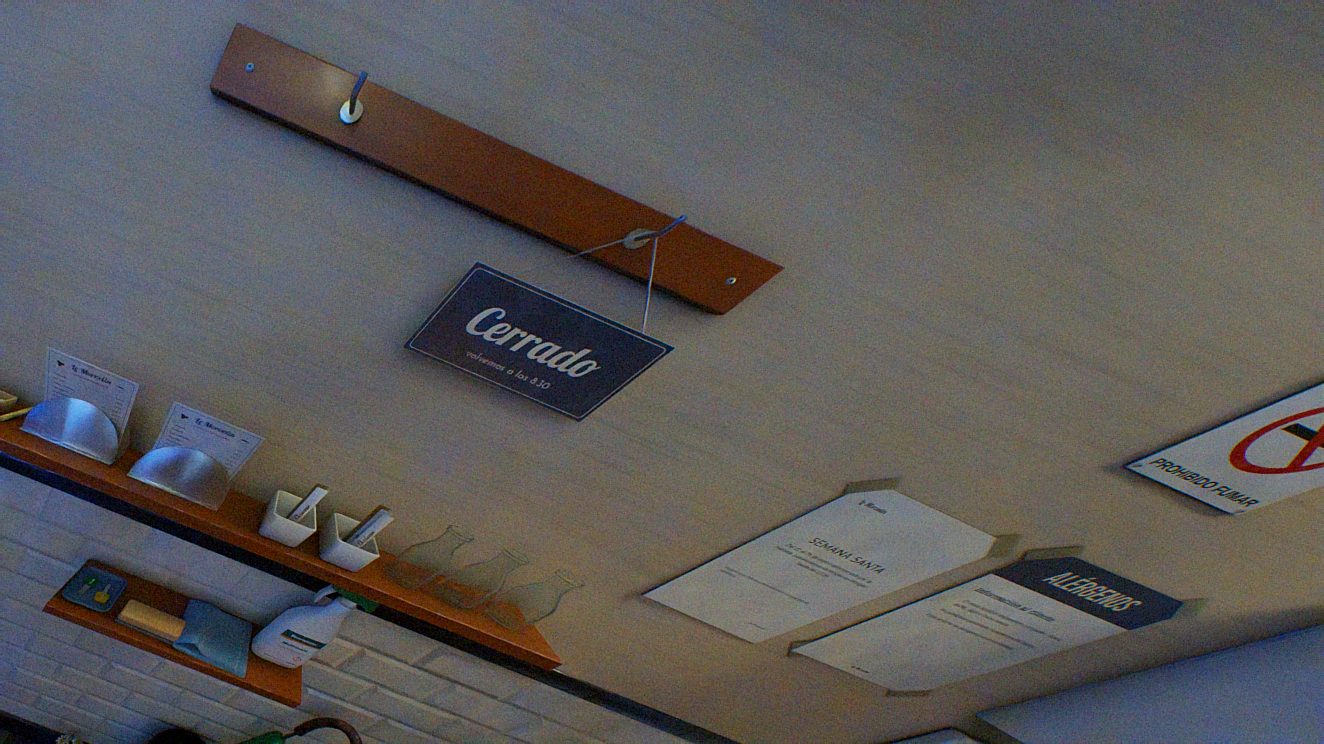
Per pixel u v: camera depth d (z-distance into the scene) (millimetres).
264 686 711
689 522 580
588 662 745
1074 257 386
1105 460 460
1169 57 323
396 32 388
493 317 462
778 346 460
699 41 359
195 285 534
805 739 748
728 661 690
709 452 528
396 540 682
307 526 593
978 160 366
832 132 373
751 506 554
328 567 574
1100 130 346
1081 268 389
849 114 366
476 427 564
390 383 554
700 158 396
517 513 619
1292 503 451
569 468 571
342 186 455
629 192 417
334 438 609
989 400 451
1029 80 340
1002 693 631
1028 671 605
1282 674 507
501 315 460
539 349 471
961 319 422
